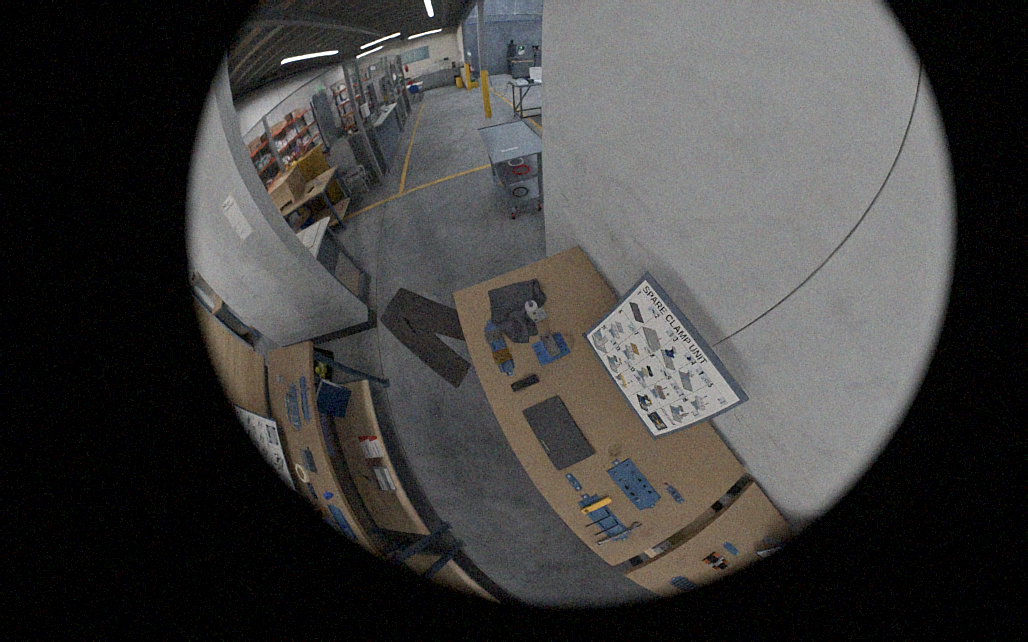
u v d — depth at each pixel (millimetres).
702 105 362
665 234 595
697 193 457
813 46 113
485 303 869
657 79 429
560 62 747
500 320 819
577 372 698
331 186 2344
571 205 1115
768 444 268
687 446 458
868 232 122
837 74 101
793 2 92
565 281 974
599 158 765
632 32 416
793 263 274
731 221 394
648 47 403
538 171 2192
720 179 390
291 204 1408
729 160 356
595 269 1027
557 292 933
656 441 494
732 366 445
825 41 88
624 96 546
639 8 357
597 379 680
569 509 302
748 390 387
